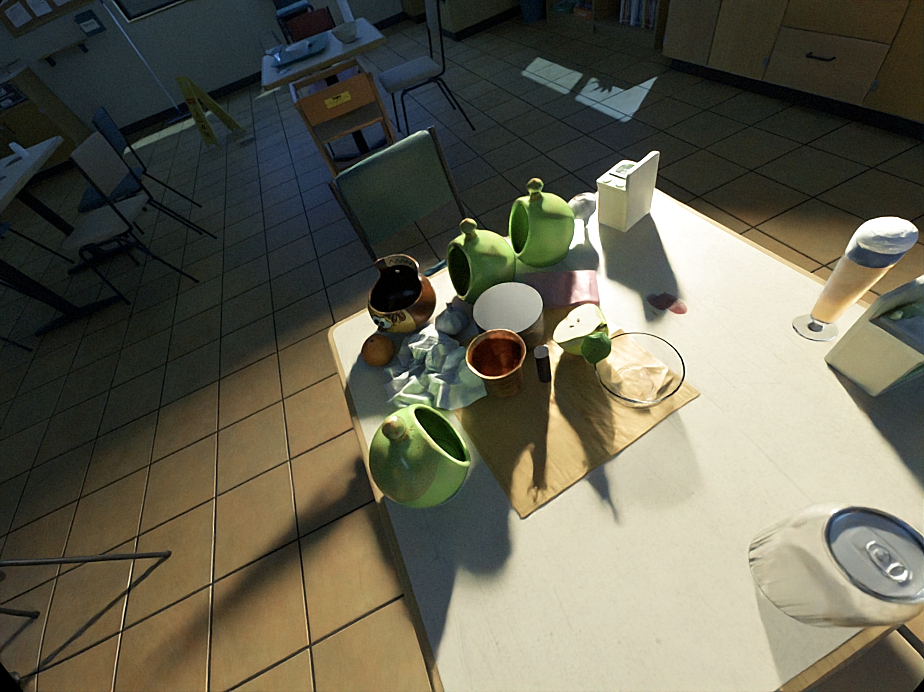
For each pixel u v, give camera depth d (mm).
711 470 471
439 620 443
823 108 2017
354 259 2214
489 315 606
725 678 364
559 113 2713
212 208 3125
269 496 1423
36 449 1872
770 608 385
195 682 1115
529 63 3419
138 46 4732
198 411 1773
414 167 1145
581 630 408
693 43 2404
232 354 1961
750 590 397
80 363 2228
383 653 1051
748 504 442
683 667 374
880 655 546
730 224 1705
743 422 496
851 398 484
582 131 2489
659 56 2890
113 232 2185
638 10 3033
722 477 464
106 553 1438
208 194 3326
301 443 1533
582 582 433
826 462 449
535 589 440
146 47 4763
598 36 3421
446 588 461
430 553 489
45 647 1276
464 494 524
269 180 3197
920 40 1530
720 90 2398
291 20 2871
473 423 584
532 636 415
